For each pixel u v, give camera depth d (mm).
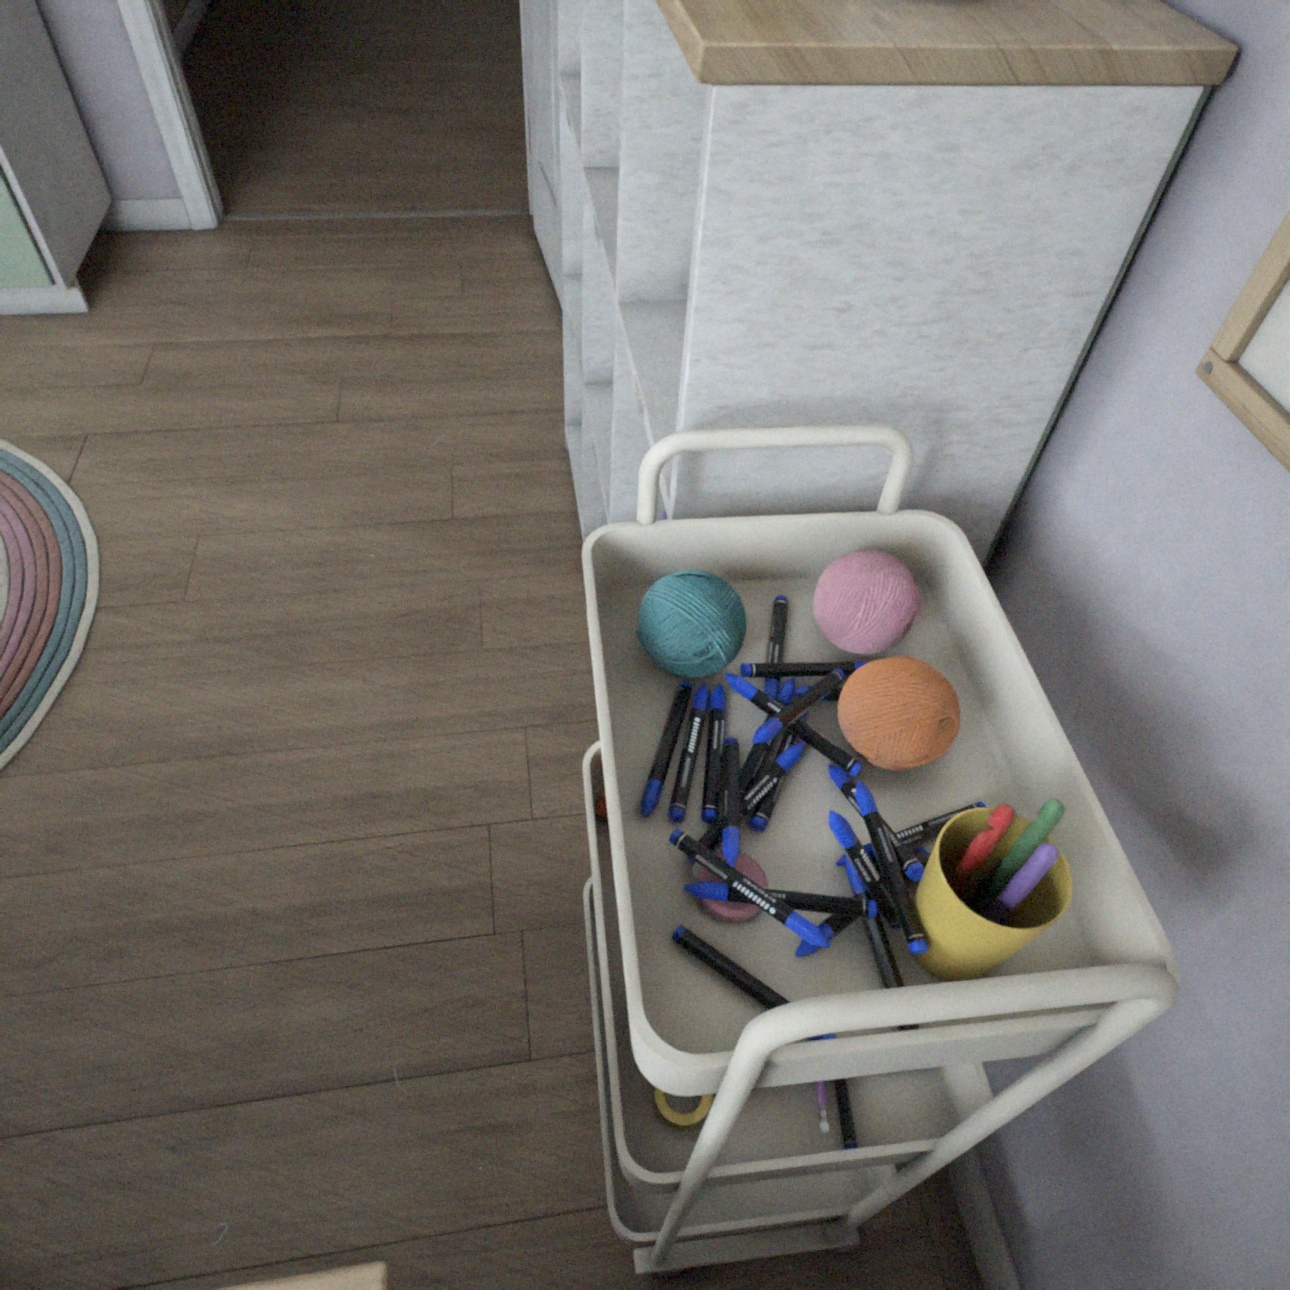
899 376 718
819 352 689
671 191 938
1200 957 689
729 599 673
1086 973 415
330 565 1784
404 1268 1056
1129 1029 461
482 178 2950
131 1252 1052
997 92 565
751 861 593
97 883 1338
